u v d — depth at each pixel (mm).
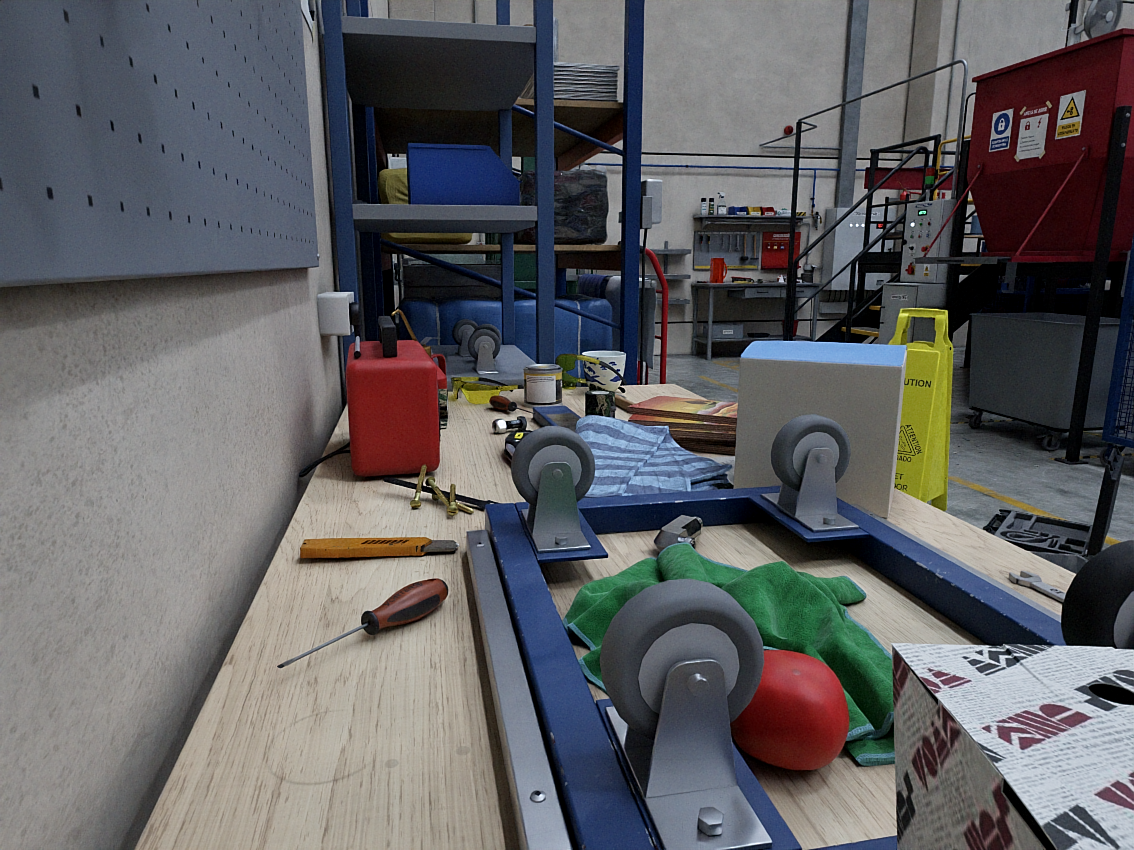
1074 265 5373
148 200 408
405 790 383
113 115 365
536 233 1548
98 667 363
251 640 534
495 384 1582
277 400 846
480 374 1652
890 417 761
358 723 438
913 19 9000
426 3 7502
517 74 1701
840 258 9181
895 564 623
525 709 414
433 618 567
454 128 2682
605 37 8369
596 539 645
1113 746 178
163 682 450
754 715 383
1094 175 4119
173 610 473
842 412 781
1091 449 4638
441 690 472
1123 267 5371
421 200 1533
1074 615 379
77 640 343
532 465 642
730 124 8841
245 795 379
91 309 372
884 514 782
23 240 276
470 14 8056
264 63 758
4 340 293
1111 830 151
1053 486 3883
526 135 2835
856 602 592
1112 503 2899
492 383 1580
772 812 326
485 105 2039
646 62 8510
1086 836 150
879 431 768
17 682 292
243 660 508
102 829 360
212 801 375
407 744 419
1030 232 4187
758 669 336
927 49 8797
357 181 2062
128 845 389
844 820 361
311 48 1284
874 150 7350
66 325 345
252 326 734
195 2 517
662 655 325
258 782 389
